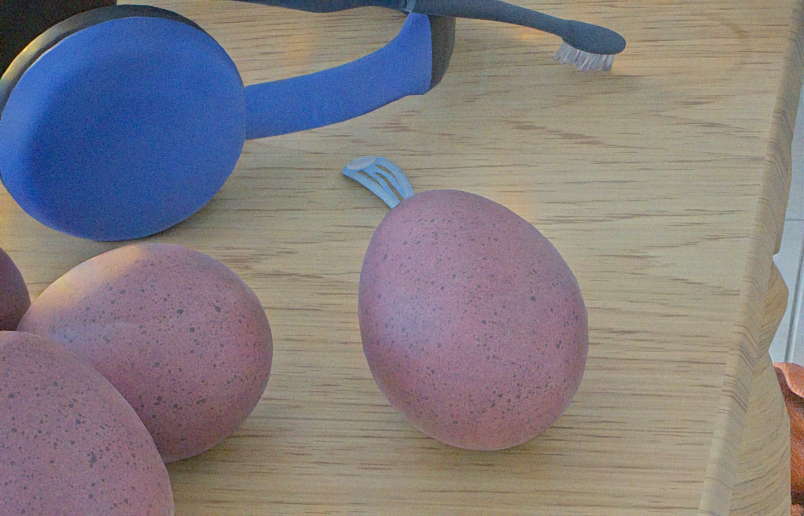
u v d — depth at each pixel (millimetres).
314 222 663
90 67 618
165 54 627
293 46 755
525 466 559
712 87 698
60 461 487
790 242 1951
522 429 539
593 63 707
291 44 757
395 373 538
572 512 542
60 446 487
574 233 640
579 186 660
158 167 643
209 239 662
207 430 554
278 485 565
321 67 741
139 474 500
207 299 544
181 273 546
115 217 647
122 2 802
